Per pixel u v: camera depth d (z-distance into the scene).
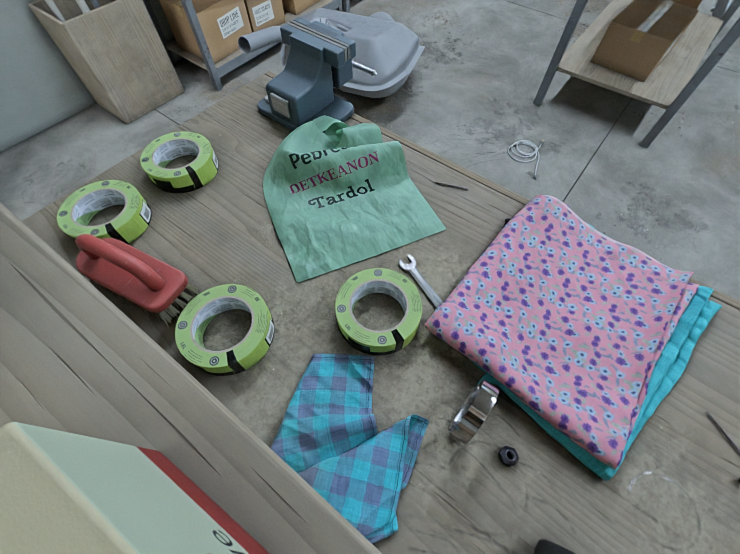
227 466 0.122
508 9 2.807
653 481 0.423
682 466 0.431
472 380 0.478
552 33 2.633
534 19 2.733
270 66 2.395
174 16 2.077
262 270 0.562
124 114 2.038
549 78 2.073
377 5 2.825
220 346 0.499
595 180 1.895
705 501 0.414
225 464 0.123
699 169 1.940
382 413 0.456
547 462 0.431
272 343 0.502
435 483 0.418
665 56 2.017
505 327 0.492
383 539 0.391
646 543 0.393
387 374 0.481
